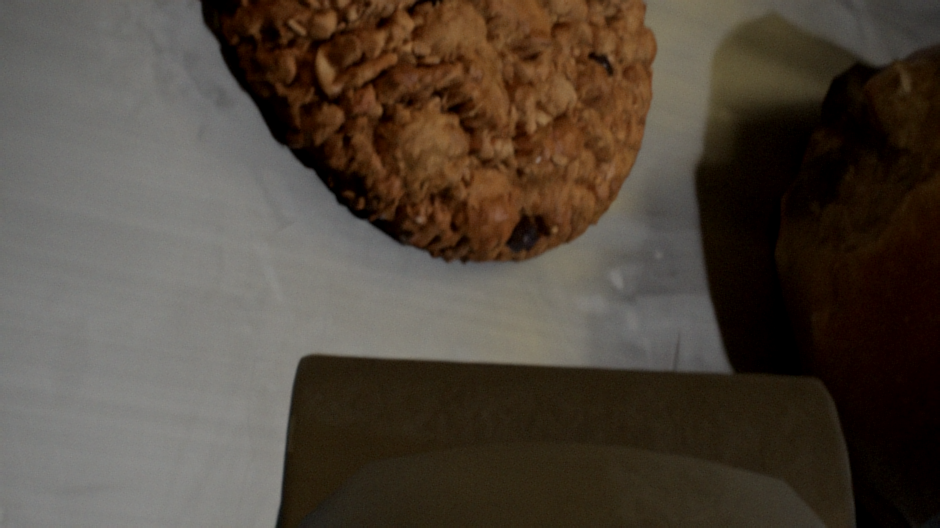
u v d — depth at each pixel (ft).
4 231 0.814
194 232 0.885
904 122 1.153
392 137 0.938
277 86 0.925
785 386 0.279
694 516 0.230
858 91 1.218
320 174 0.950
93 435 0.813
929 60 1.183
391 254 0.966
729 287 1.149
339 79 0.927
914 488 1.109
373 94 0.933
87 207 0.847
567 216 1.010
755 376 0.283
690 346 1.106
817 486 0.261
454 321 0.982
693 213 1.146
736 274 1.157
